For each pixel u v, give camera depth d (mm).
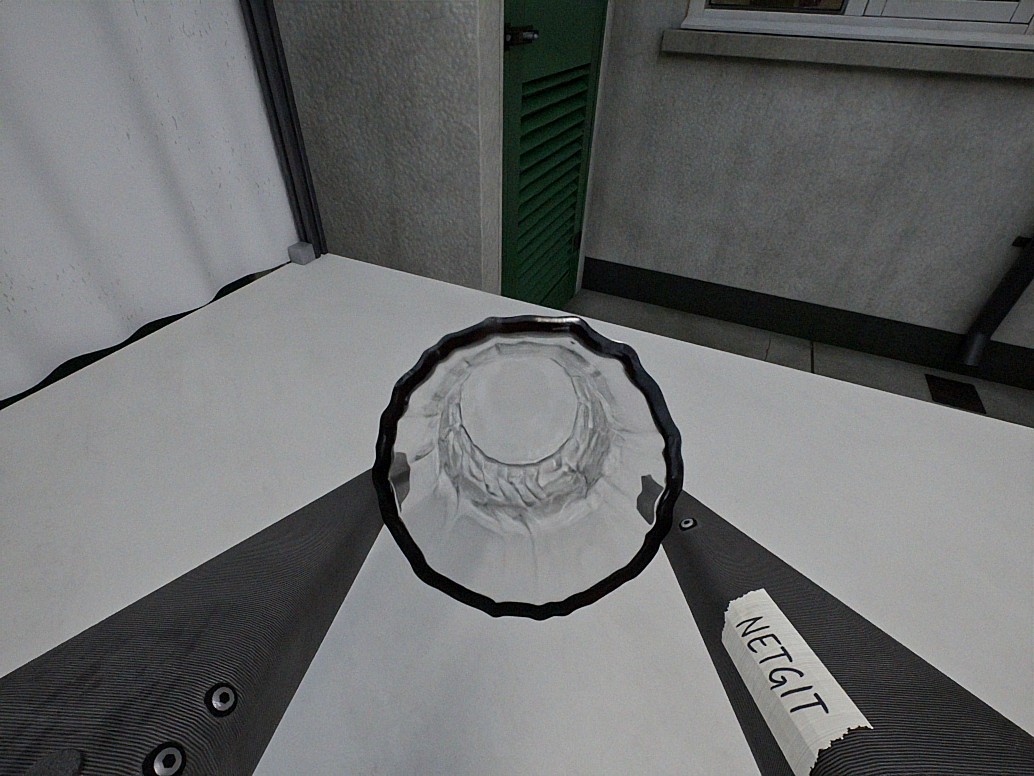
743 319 2166
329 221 1477
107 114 556
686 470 500
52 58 507
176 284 680
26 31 487
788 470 505
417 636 365
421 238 1377
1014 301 1680
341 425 535
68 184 556
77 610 371
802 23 1587
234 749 58
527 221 1595
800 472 503
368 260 1502
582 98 1747
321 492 464
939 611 392
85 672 58
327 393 575
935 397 1814
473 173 1205
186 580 77
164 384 578
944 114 1547
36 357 570
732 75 1705
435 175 1250
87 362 733
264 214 775
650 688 342
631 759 310
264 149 742
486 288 1409
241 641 66
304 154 765
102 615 369
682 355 659
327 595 85
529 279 1721
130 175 594
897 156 1650
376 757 307
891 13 1502
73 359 716
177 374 594
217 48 645
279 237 811
